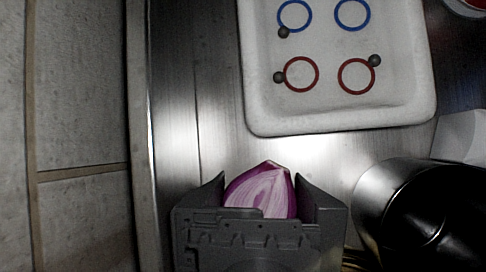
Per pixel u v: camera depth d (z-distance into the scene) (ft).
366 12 0.856
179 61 0.854
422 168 0.565
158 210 0.652
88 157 0.771
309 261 0.494
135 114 0.663
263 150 0.924
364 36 0.855
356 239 0.852
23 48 0.582
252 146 0.933
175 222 0.560
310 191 0.648
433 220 0.788
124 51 0.991
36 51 0.617
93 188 0.779
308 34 0.893
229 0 0.967
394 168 0.682
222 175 0.774
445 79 0.811
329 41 0.878
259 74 0.794
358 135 0.863
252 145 0.933
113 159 0.886
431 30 0.823
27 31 0.593
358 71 0.856
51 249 0.612
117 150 0.912
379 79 0.842
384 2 0.816
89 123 0.787
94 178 0.788
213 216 0.558
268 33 0.900
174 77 0.809
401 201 0.810
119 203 0.894
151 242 0.644
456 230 0.719
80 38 0.767
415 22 0.701
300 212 0.717
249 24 0.797
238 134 0.944
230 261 0.504
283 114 0.808
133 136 0.662
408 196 0.806
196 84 0.981
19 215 0.543
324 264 0.577
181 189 0.793
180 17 0.885
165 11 0.773
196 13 0.992
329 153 0.880
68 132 0.704
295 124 0.761
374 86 0.845
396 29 0.770
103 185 0.825
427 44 0.693
